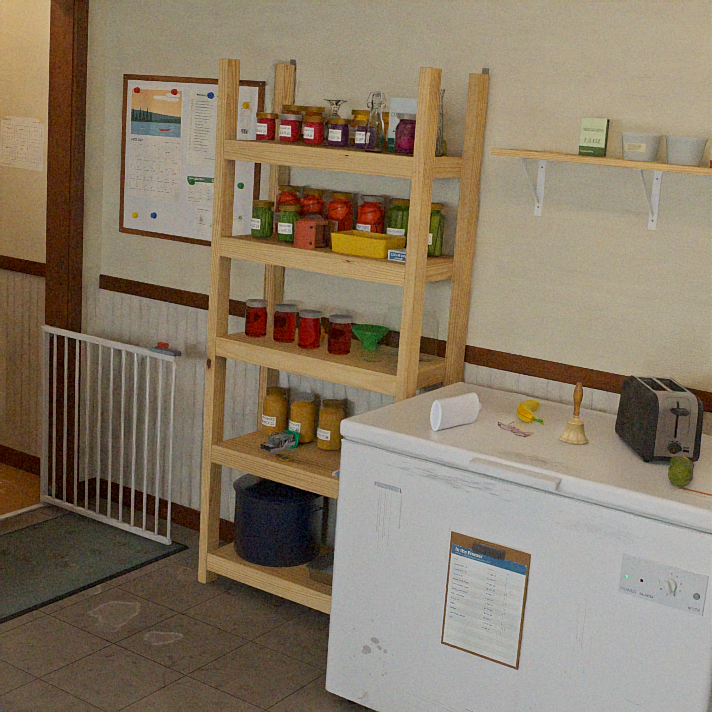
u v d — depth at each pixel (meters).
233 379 4.372
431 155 3.380
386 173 3.430
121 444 4.405
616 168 3.410
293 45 4.006
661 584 2.694
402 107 3.559
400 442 3.054
